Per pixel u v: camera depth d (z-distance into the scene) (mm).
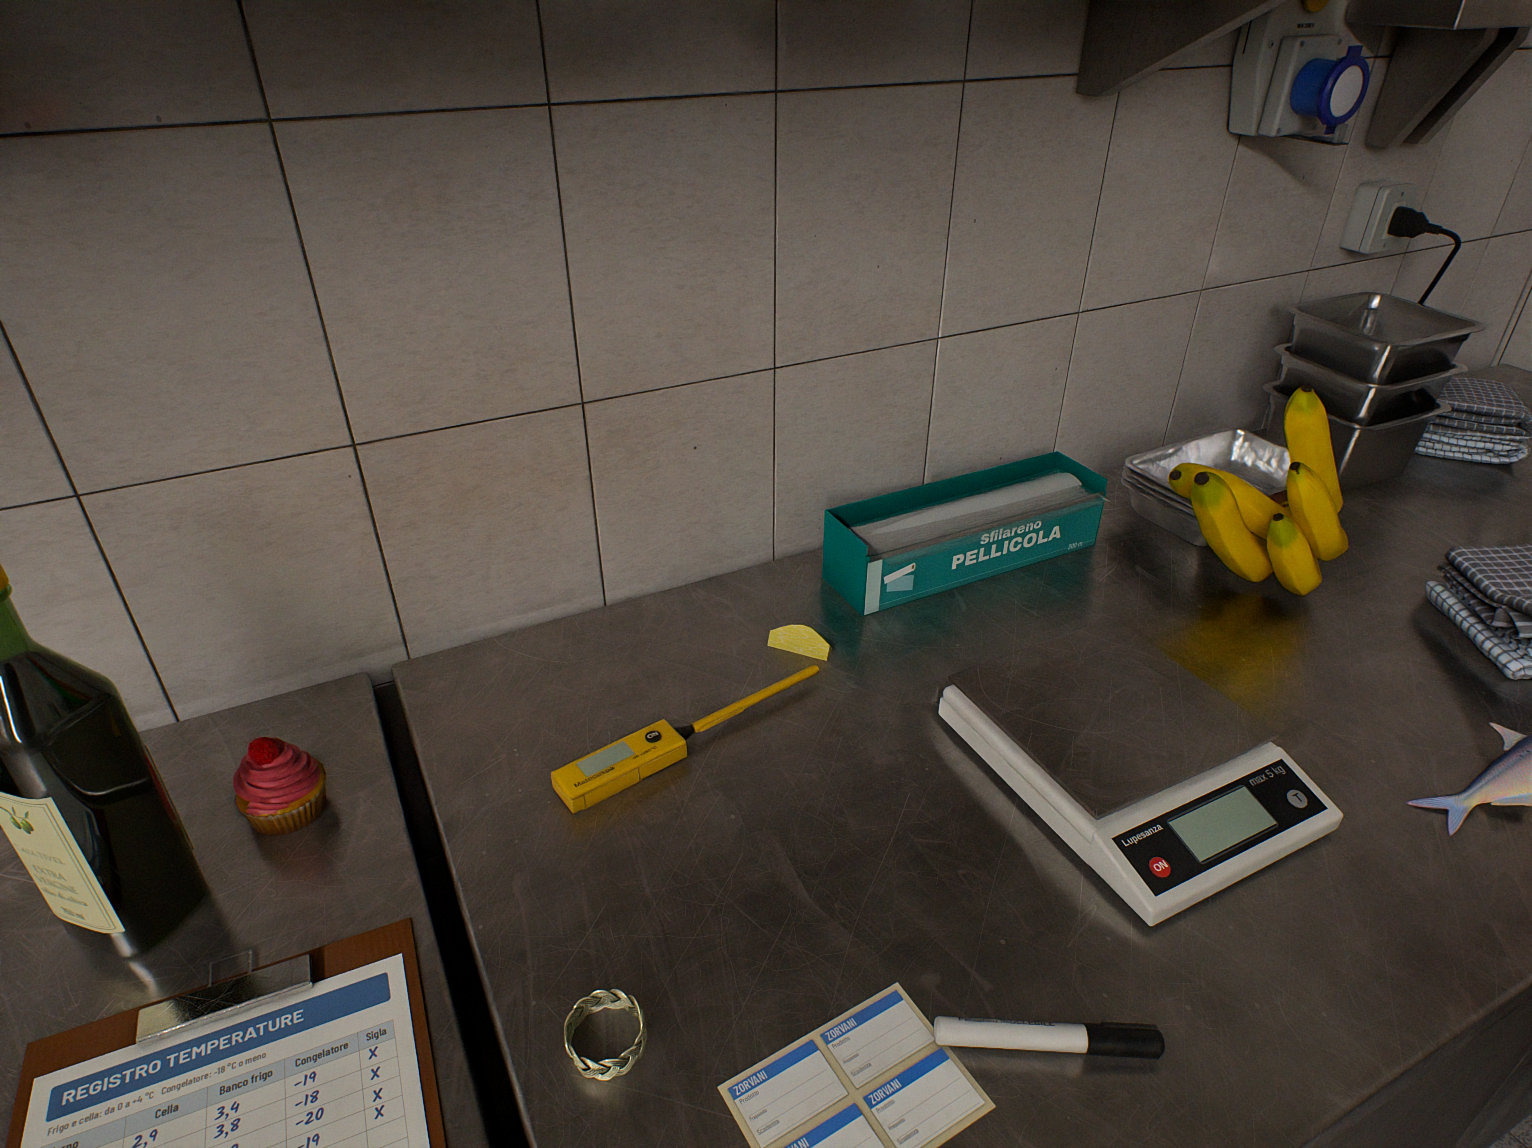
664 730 804
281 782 717
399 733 983
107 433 728
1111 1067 584
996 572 1042
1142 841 691
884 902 685
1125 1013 614
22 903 681
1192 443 1184
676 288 882
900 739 827
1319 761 807
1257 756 758
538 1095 568
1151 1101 567
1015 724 770
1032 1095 569
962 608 993
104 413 720
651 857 718
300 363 766
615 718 848
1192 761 735
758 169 862
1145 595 1015
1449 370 1152
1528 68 1290
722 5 780
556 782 760
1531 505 1186
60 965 639
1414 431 1196
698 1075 579
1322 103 994
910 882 700
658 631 957
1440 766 803
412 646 940
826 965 642
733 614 982
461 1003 931
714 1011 614
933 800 768
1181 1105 565
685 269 877
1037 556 1061
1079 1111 562
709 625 966
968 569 1019
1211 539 971
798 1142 544
